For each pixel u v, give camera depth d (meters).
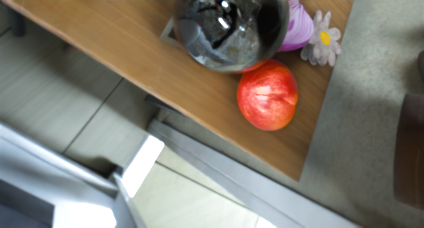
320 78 0.378
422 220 0.231
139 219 0.514
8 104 0.677
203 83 0.268
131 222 0.490
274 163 0.298
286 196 0.330
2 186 0.478
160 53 0.248
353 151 0.318
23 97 0.698
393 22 0.413
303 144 0.331
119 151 0.800
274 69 0.262
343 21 0.446
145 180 0.824
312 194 0.318
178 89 0.251
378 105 0.336
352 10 0.510
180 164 0.898
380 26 0.427
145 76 0.236
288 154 0.313
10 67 0.696
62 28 0.207
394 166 0.178
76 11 0.215
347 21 0.454
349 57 0.430
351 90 0.382
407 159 0.174
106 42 0.223
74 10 0.214
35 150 0.547
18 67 0.705
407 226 0.236
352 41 0.451
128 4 0.241
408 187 0.171
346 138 0.336
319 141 0.362
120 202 0.575
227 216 0.955
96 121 0.782
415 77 0.326
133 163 0.812
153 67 0.242
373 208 0.263
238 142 0.277
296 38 0.293
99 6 0.226
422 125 0.190
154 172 0.844
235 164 0.436
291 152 0.316
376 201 0.266
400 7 0.424
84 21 0.217
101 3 0.227
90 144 0.761
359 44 0.434
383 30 0.417
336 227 0.266
